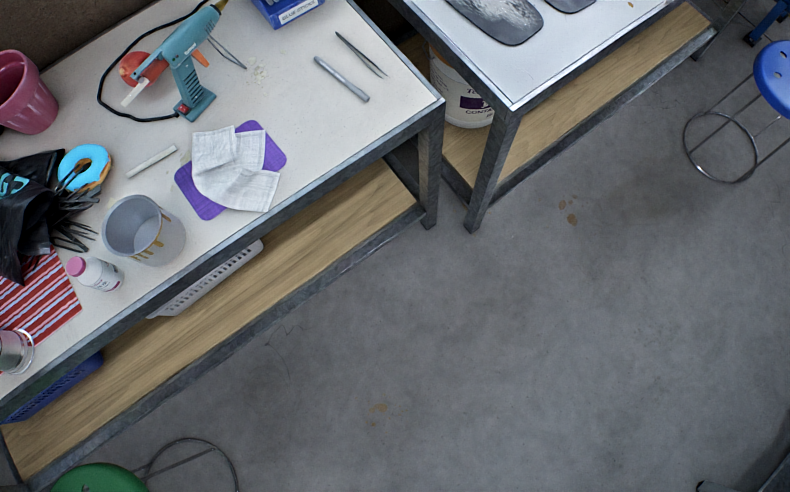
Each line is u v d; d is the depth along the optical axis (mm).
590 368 1367
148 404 1155
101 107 831
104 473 852
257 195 759
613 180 1598
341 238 1314
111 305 693
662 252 1501
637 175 1606
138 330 1214
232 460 1268
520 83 822
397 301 1444
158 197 762
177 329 1217
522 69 833
